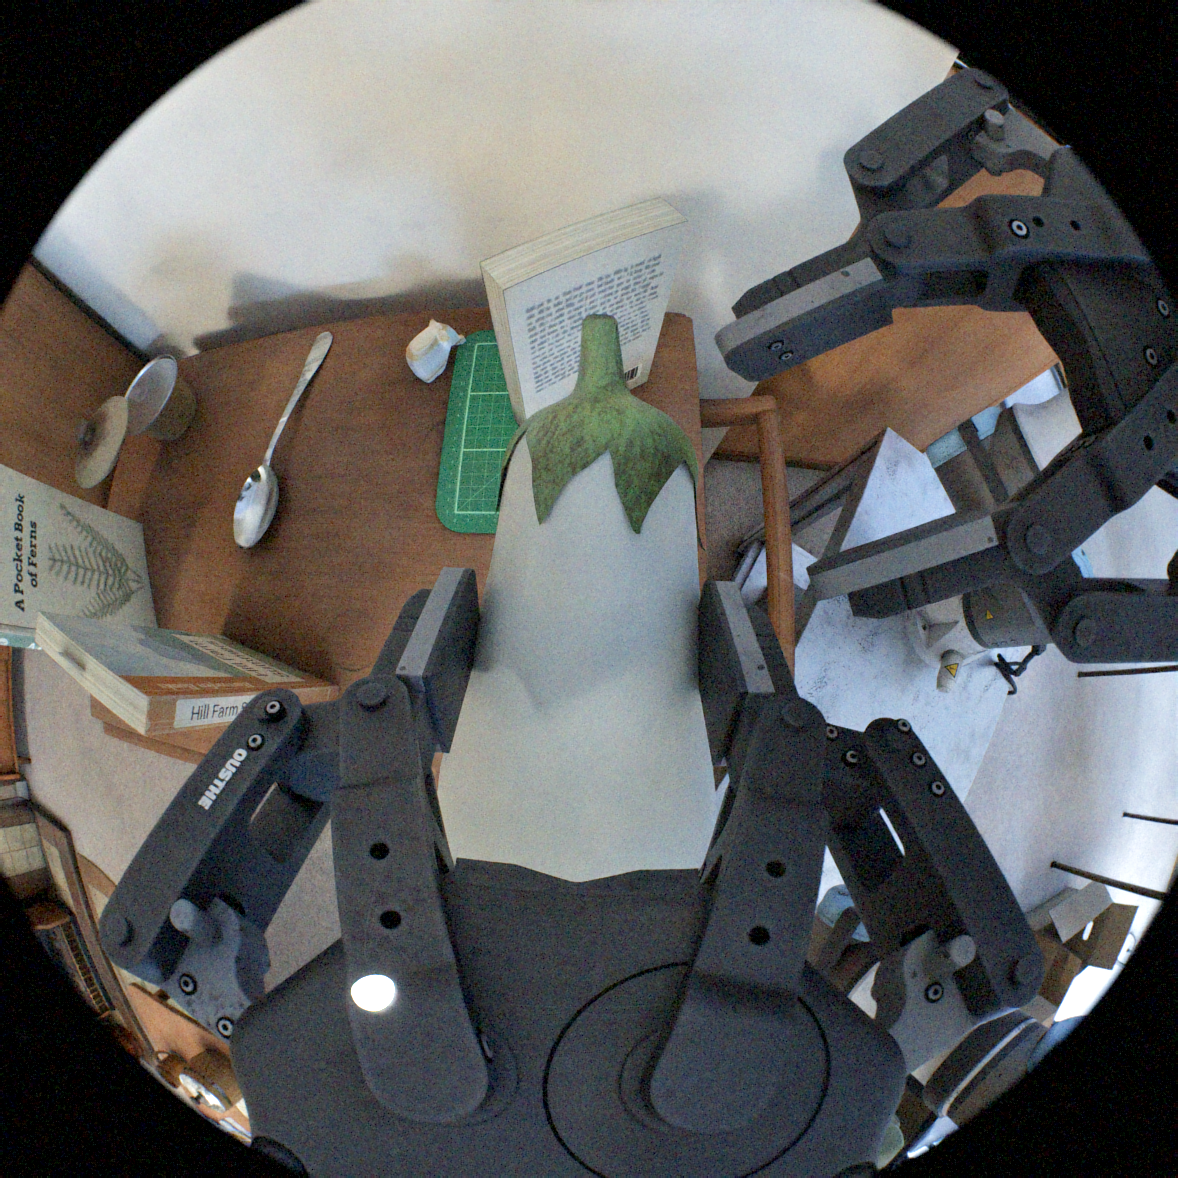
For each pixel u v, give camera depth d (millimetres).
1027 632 314
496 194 316
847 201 284
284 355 376
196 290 348
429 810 64
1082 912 725
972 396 642
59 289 224
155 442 361
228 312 403
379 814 53
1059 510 55
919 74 127
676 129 244
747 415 401
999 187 236
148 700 142
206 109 137
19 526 173
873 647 468
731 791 85
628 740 98
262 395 370
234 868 52
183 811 51
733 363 91
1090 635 52
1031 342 451
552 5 133
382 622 345
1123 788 1012
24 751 892
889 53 120
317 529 353
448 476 359
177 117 127
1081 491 51
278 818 72
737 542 1086
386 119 218
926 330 515
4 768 711
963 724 458
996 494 304
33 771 886
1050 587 61
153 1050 694
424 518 357
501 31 153
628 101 221
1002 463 292
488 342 377
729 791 86
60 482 310
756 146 249
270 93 154
